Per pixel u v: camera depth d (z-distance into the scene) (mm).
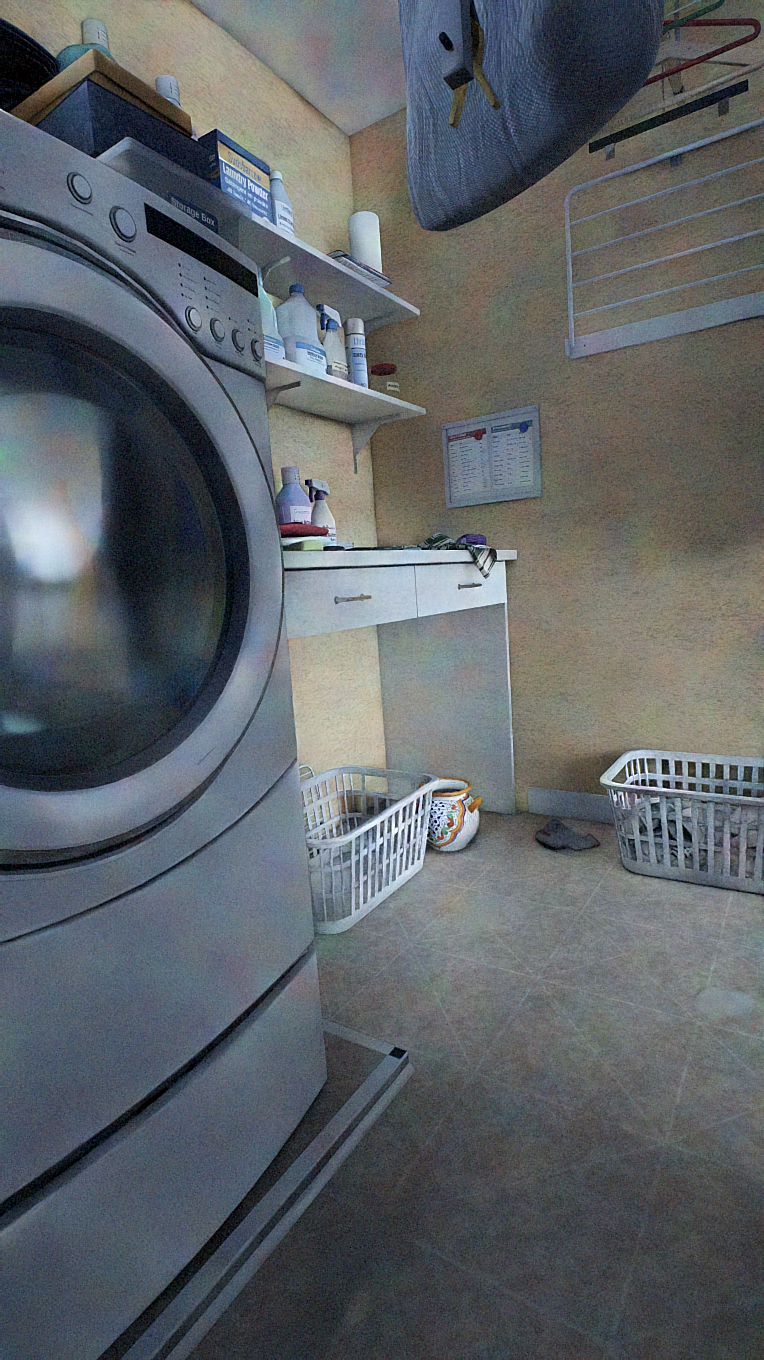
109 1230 677
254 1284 799
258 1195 882
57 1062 629
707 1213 846
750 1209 846
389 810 1685
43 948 616
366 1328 742
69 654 1057
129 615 1077
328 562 1355
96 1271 666
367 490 2432
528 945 1498
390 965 1460
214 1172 798
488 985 1363
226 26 1793
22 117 915
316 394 1942
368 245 2124
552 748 2243
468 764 2375
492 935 1551
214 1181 798
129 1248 697
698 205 1768
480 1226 853
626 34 631
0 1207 629
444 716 2397
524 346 2082
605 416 1985
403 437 2364
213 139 1570
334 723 2295
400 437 2370
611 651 2086
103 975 667
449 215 866
